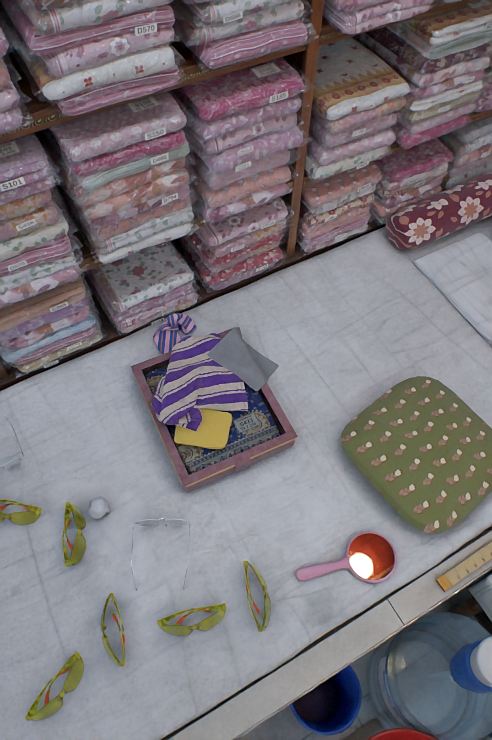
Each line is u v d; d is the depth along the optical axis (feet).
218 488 4.531
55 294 4.575
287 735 5.012
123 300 5.010
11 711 3.683
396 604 4.138
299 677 3.876
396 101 4.704
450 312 5.521
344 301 5.569
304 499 4.490
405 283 5.696
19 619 3.989
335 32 4.015
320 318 5.449
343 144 4.779
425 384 4.813
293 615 4.027
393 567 4.174
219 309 5.469
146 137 3.672
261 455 4.554
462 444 4.437
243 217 5.020
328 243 5.869
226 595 4.097
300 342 5.291
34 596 4.073
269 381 5.066
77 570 4.170
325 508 4.455
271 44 3.661
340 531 4.362
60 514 4.390
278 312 5.469
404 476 4.338
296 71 4.131
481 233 6.043
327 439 4.779
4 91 3.115
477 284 5.650
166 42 3.318
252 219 5.020
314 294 5.602
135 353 5.193
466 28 4.452
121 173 3.800
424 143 5.873
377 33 4.871
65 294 4.581
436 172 5.855
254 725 3.722
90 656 3.867
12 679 3.783
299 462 4.665
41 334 4.741
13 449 4.666
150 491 4.502
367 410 4.705
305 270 5.750
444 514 4.230
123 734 3.623
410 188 5.872
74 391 4.971
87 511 4.403
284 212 5.087
